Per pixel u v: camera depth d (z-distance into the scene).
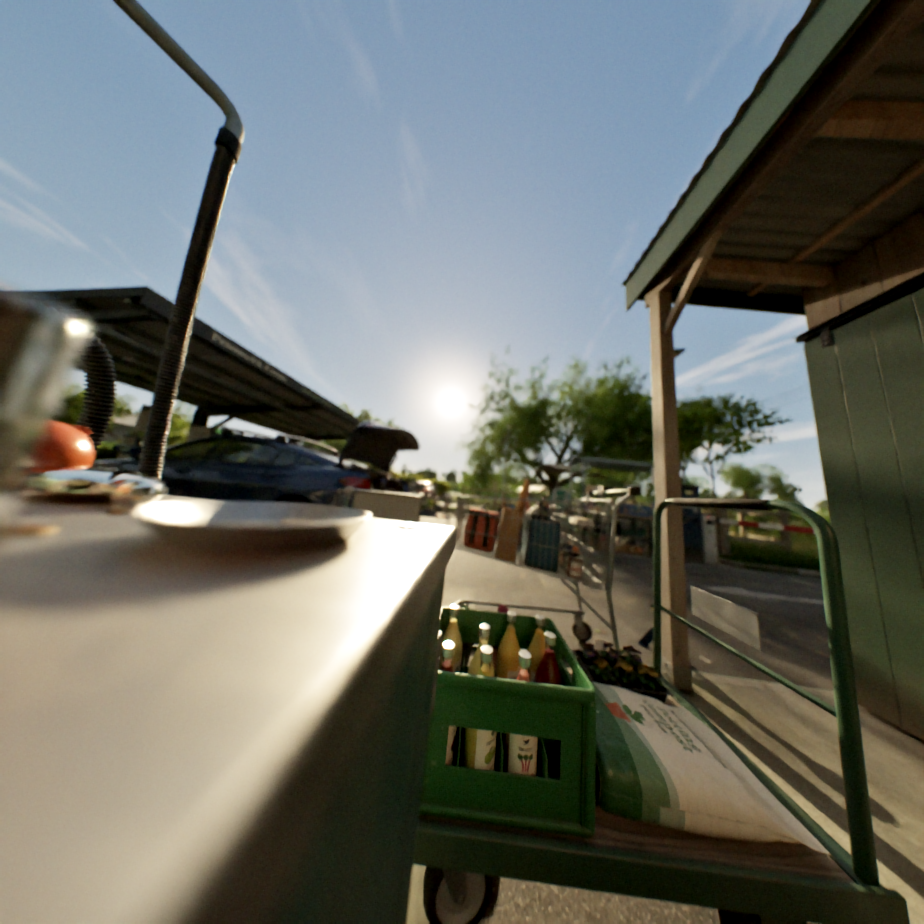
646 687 0.790
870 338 1.237
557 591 2.319
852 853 0.446
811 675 1.398
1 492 0.060
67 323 0.067
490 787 0.466
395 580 0.098
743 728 0.986
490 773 0.470
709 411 6.191
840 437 1.309
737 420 6.449
